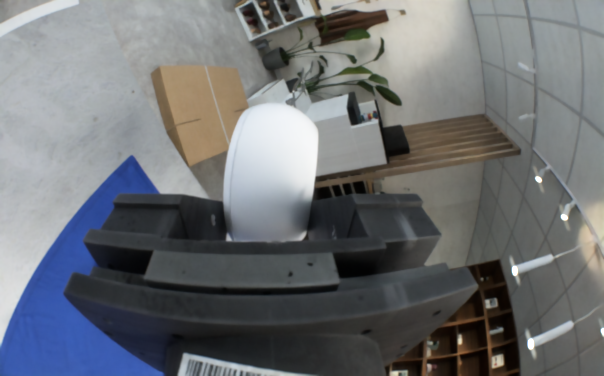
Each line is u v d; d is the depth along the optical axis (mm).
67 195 209
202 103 1438
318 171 2409
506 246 2142
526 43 966
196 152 1353
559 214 1017
